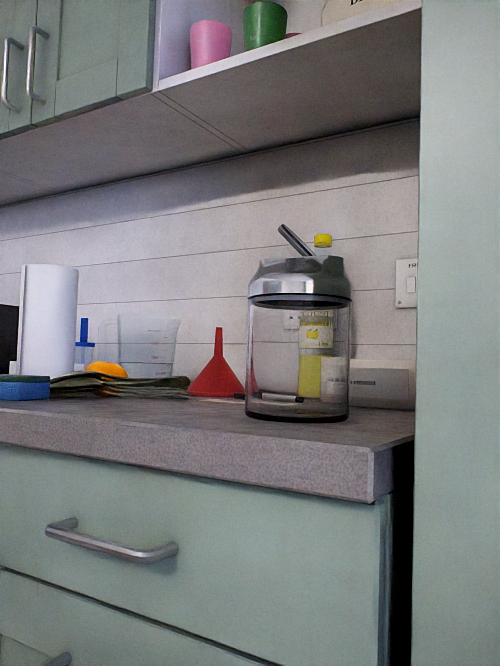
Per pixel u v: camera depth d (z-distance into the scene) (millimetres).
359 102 945
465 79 388
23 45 1100
